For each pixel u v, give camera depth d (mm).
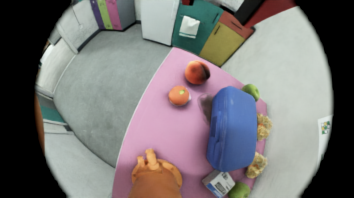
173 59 254
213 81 268
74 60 676
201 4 498
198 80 200
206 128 218
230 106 167
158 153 172
